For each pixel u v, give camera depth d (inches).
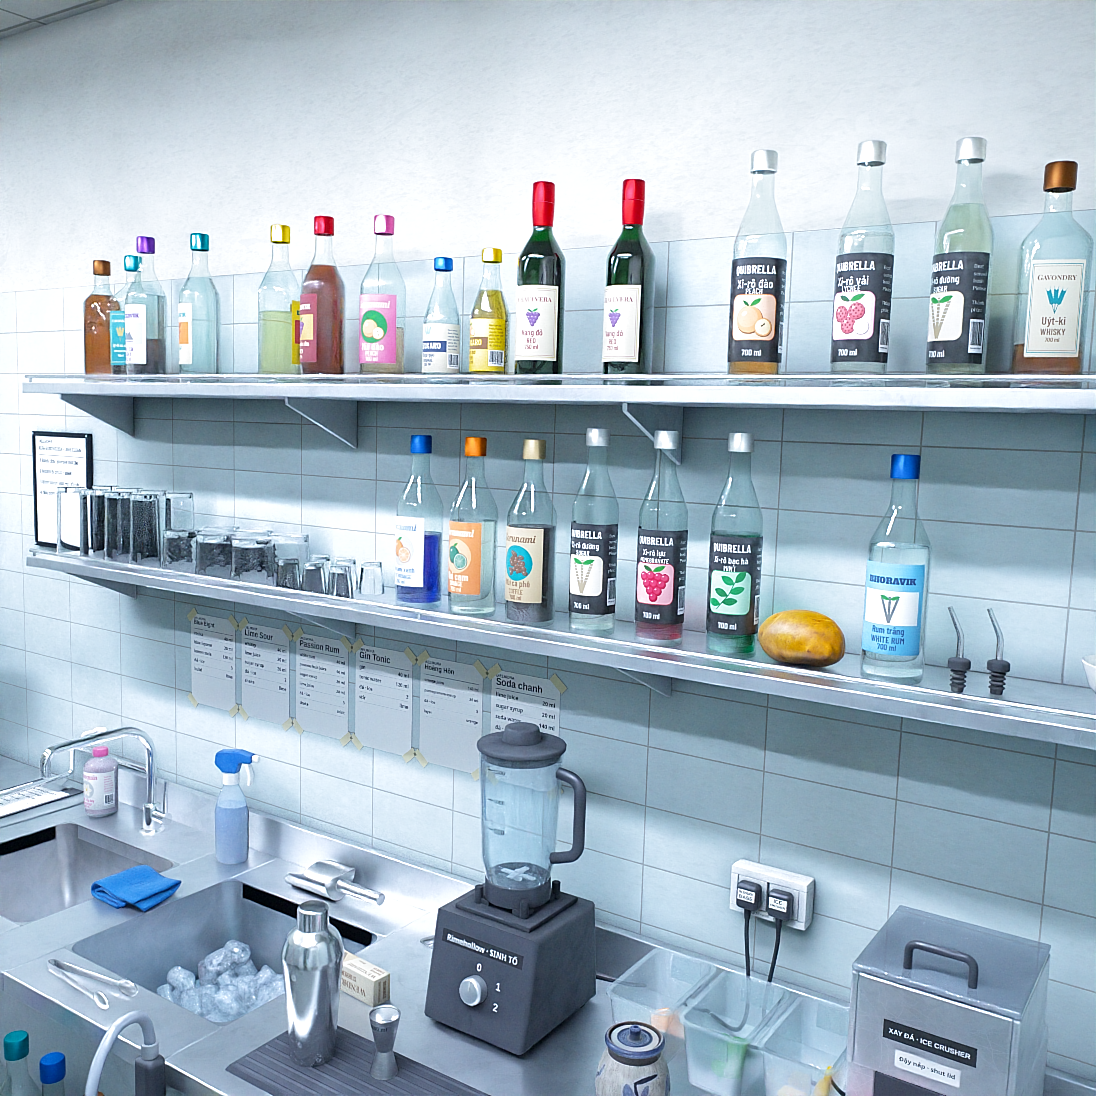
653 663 58.23
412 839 80.88
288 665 86.86
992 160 54.80
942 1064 46.14
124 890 79.50
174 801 95.39
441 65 73.62
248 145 84.69
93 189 96.11
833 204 59.48
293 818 88.05
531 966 61.42
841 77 58.68
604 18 66.41
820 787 62.63
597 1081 55.69
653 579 60.52
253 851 89.53
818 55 59.28
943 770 58.63
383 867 81.71
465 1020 63.44
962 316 52.16
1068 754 55.05
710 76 62.88
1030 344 49.27
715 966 66.52
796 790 63.47
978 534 56.64
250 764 86.58
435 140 74.42
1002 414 55.51
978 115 54.99
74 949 73.13
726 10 62.01
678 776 67.80
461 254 73.96
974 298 52.03
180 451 92.29
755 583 58.27
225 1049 61.48
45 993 66.77
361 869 83.04
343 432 79.47
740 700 65.01
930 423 57.54
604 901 71.68
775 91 60.79
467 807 77.64
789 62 60.21
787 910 62.05
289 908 80.84
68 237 98.74
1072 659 54.59
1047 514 54.70
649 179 65.60
